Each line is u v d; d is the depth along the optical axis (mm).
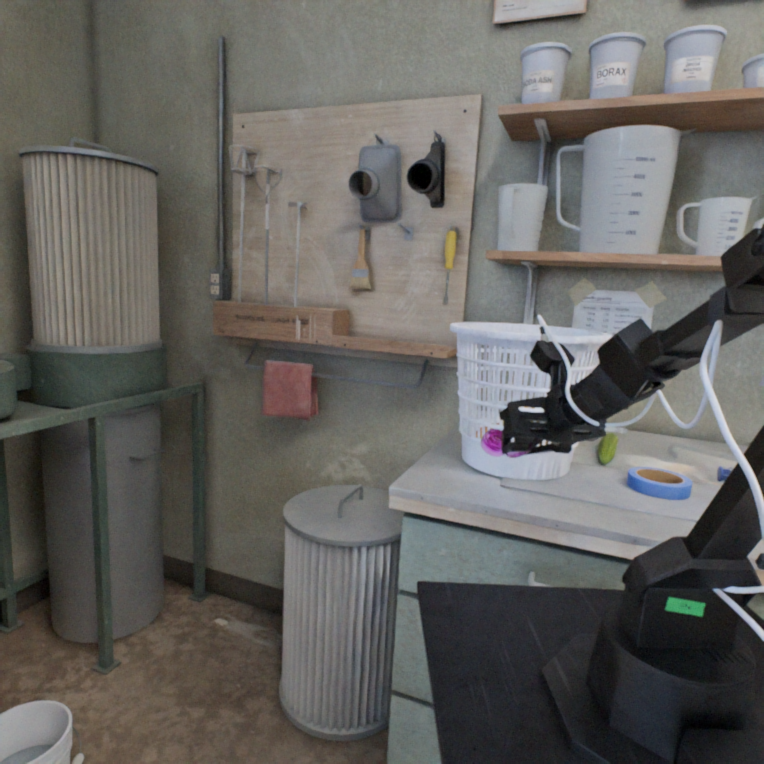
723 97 1052
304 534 1353
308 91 1616
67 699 1510
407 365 1625
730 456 1135
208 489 1991
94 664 1650
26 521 1867
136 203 1604
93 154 1487
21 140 1705
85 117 1901
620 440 1306
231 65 1700
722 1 1213
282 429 1829
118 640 1763
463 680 531
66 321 1570
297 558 1412
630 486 966
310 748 1394
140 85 1842
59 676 1594
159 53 1794
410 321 1582
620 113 1160
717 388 1327
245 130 1695
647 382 585
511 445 734
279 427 1832
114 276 1587
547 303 1448
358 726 1444
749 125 1192
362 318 1638
